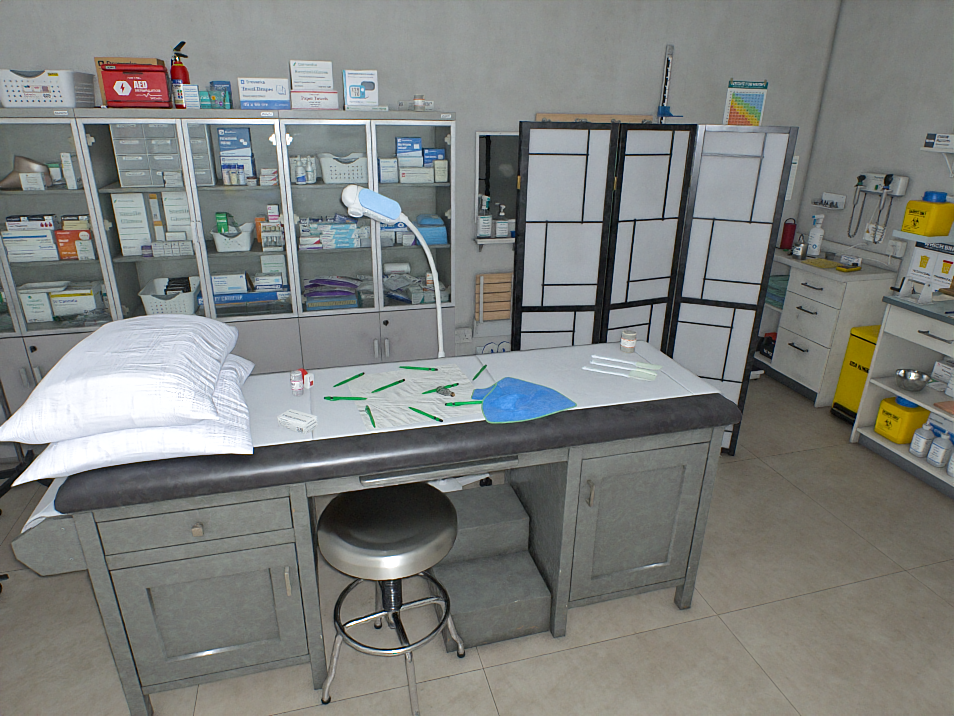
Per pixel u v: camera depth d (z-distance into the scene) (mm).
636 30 3539
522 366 2158
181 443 1522
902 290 3077
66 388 1443
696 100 3796
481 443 1711
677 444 1946
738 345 3067
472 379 2033
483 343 4016
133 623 1652
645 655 2055
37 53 2829
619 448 1887
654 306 3061
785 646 2095
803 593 2331
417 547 1589
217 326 1932
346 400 1885
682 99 3769
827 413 3758
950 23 3182
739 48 3747
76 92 2648
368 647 1699
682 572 2175
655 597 2304
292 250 3045
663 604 2272
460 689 1923
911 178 3475
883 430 3273
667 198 2860
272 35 3061
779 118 3996
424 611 2224
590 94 3604
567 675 1977
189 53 2993
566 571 2014
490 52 3369
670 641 2111
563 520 1930
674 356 3197
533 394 1902
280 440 1652
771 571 2443
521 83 3475
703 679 1968
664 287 3045
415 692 1735
